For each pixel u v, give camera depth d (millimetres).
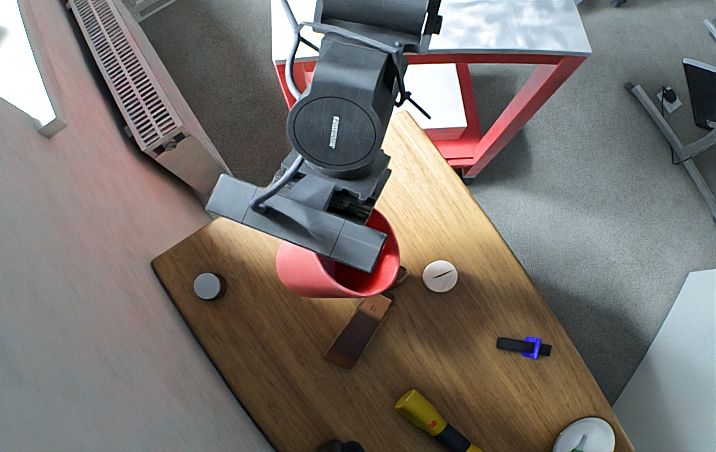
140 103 923
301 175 377
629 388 1321
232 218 330
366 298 580
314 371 582
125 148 836
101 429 282
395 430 573
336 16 297
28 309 286
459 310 592
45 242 365
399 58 276
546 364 583
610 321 1379
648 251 1408
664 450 964
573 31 610
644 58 1501
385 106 281
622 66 1494
